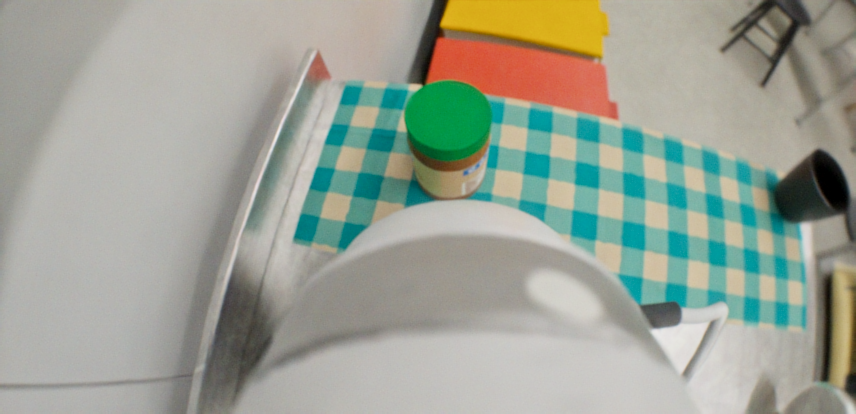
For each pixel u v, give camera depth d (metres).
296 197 0.373
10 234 0.123
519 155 0.360
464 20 0.794
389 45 0.755
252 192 0.311
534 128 0.368
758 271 0.290
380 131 0.385
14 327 0.126
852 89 1.234
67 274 0.168
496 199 0.349
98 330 0.196
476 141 0.252
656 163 0.342
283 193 0.362
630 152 0.349
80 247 0.178
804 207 0.255
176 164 0.262
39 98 0.127
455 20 0.797
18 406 0.120
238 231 0.300
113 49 0.170
